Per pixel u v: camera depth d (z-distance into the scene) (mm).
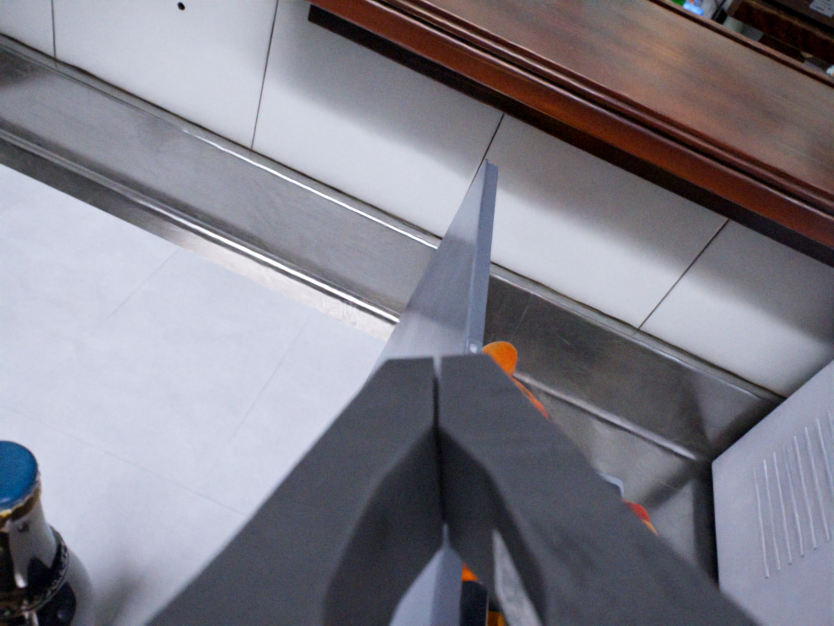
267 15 536
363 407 103
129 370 536
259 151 620
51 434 478
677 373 627
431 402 102
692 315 602
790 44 1492
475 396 103
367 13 412
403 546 97
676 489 647
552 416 660
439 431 98
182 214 672
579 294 622
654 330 624
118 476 473
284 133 600
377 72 541
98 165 663
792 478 534
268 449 528
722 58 539
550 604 68
